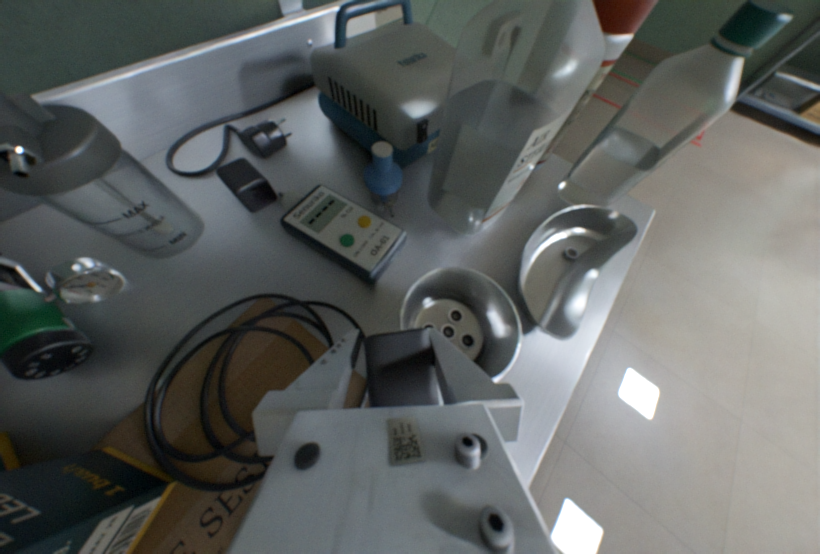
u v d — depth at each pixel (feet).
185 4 0.898
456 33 2.118
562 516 2.777
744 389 3.594
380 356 0.409
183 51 0.925
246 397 0.661
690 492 2.979
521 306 0.861
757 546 2.804
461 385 0.307
